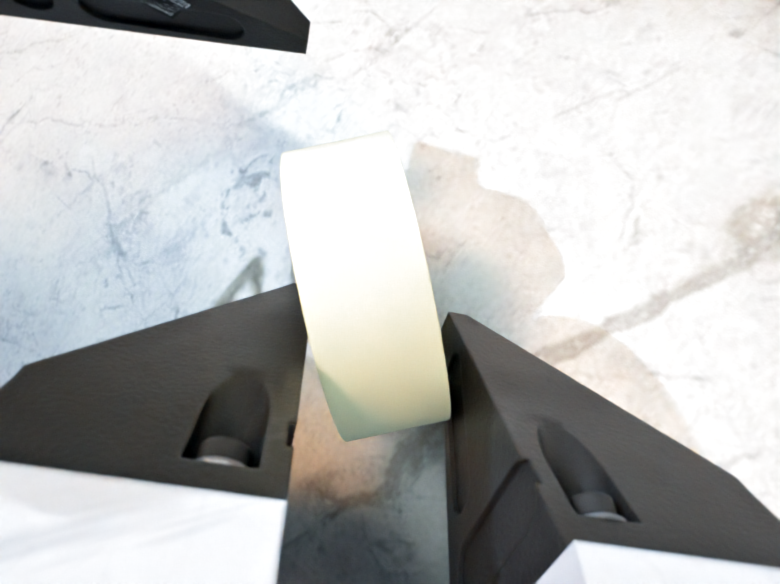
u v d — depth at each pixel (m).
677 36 0.172
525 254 0.173
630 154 0.170
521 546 0.066
